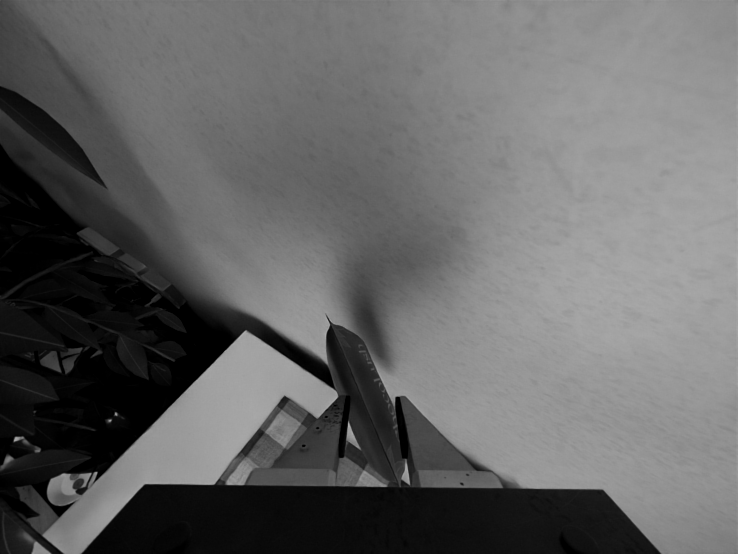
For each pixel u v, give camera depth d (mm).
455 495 67
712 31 67
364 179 153
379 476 358
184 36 151
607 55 78
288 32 120
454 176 125
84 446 379
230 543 55
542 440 251
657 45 72
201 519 60
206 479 346
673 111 78
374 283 219
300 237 231
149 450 359
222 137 194
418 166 131
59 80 266
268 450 366
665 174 88
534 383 199
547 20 79
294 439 375
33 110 156
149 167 295
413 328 235
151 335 813
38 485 631
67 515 319
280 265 290
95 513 322
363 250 198
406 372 309
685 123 79
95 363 438
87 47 205
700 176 84
